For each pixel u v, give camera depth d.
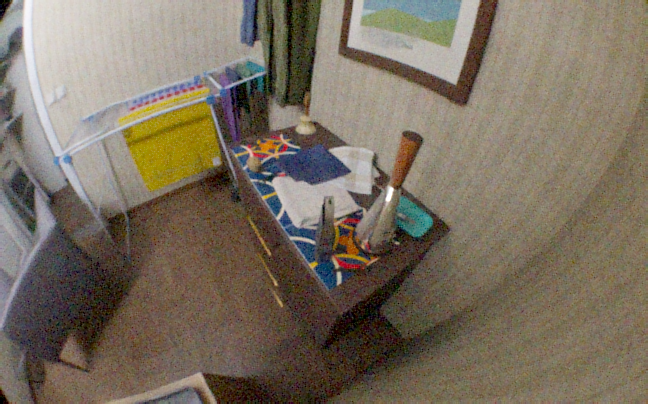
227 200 1.642
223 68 1.246
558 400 0.057
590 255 0.152
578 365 0.066
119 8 0.524
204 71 1.179
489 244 0.499
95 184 1.062
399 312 0.974
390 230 0.466
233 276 1.230
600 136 0.191
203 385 0.418
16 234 0.499
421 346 0.640
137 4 0.589
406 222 0.584
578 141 0.239
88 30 0.465
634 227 0.077
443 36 0.376
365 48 0.568
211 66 1.185
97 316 0.808
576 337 0.093
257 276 1.254
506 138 0.377
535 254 0.381
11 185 0.562
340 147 0.741
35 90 0.360
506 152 0.389
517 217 0.411
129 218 1.381
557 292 0.185
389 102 0.607
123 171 1.192
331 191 0.625
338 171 0.680
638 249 0.060
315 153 0.742
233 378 0.675
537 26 0.205
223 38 1.098
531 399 0.085
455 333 0.470
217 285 1.173
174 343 0.880
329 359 0.970
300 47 0.703
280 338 1.021
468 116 0.434
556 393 0.065
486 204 0.476
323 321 0.604
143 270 1.127
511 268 0.454
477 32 0.304
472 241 0.543
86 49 0.534
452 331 0.509
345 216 0.581
